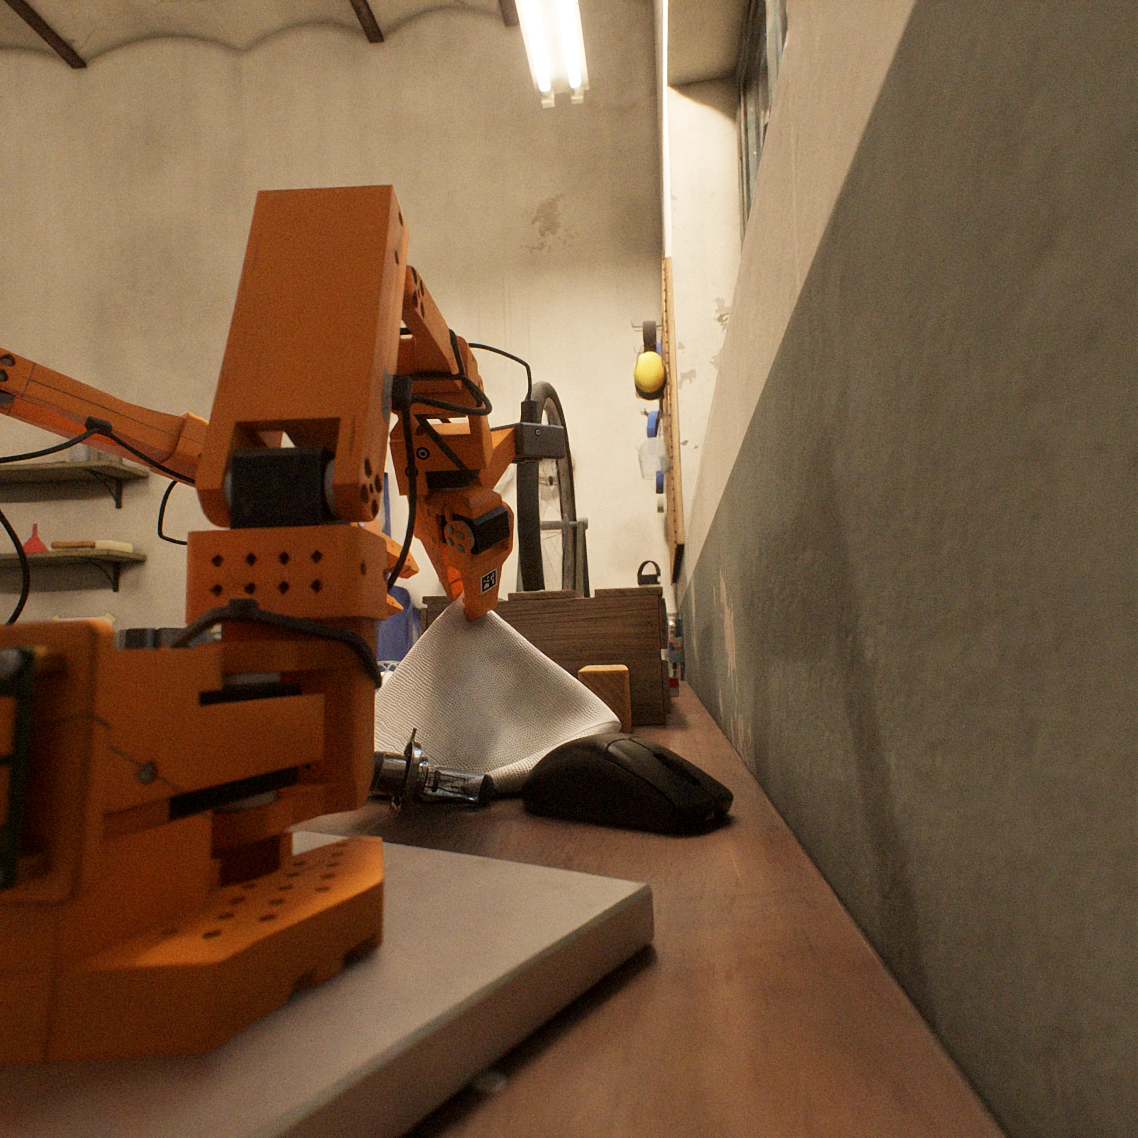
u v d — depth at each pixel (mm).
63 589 3088
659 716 848
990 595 133
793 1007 185
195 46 3276
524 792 411
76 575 3088
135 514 3086
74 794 143
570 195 2998
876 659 203
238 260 3152
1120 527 97
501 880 234
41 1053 145
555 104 3046
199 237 3185
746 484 471
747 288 450
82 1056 145
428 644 509
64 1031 145
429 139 3101
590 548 2832
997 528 129
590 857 315
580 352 2923
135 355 3163
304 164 3160
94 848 145
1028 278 117
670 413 1748
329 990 165
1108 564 99
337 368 253
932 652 162
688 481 1705
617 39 3040
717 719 852
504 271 3000
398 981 167
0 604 3113
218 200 3192
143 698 162
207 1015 144
